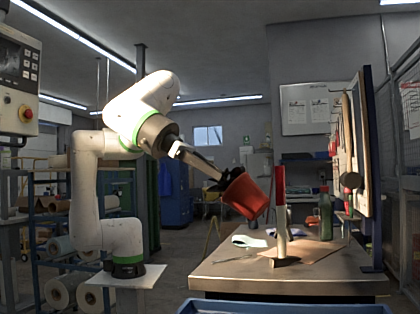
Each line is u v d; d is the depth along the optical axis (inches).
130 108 29.19
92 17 134.71
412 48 84.39
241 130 338.90
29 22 132.52
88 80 228.31
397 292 102.35
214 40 168.50
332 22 142.27
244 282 33.19
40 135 295.67
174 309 102.26
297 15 141.04
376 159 33.05
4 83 41.47
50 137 309.46
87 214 46.45
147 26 147.98
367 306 26.34
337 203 57.08
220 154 343.41
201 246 195.95
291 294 31.82
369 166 33.28
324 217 49.17
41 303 89.15
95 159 45.40
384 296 100.98
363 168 34.05
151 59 193.23
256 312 28.94
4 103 41.60
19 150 268.55
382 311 25.95
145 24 145.74
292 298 33.53
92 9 127.68
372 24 137.32
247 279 33.16
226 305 29.74
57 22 132.94
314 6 132.35
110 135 44.95
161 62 199.56
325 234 48.95
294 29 146.85
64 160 89.65
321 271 34.07
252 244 48.43
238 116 340.62
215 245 197.56
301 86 143.86
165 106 32.85
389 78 110.58
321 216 49.45
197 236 228.04
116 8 128.74
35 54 47.35
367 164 32.85
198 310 30.37
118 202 95.14
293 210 142.42
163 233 242.66
